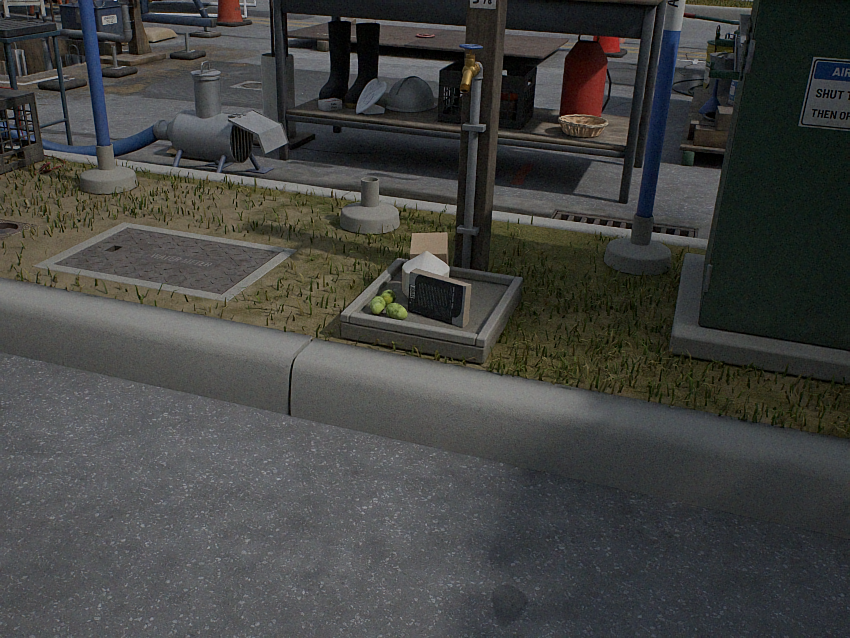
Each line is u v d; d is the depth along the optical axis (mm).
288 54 4457
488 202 2465
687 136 4577
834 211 1944
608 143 3748
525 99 3932
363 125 4035
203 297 2374
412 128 3965
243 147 3870
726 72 4359
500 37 2276
